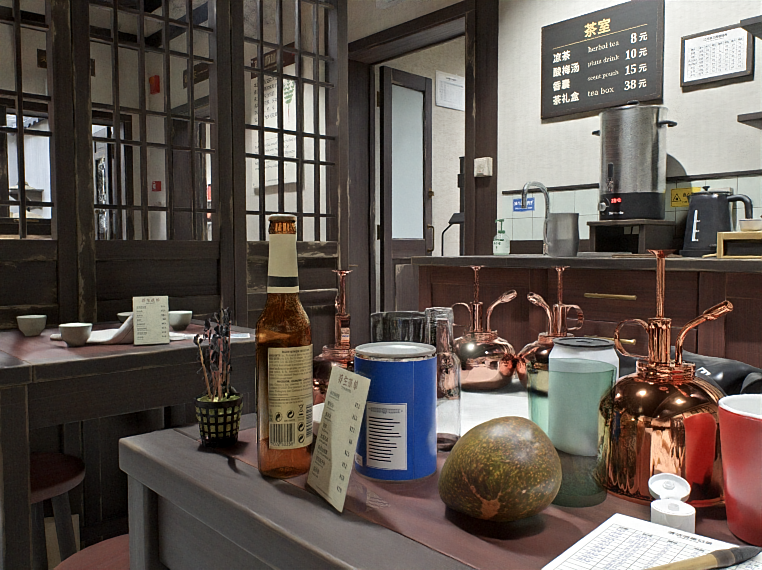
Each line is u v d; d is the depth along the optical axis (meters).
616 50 2.628
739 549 0.396
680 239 2.466
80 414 1.230
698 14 2.407
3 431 1.133
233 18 2.170
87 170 1.880
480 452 0.457
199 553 0.606
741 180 2.311
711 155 2.392
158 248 2.034
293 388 0.563
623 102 2.615
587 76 2.726
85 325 1.356
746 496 0.439
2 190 5.236
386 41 3.640
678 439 0.501
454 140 4.934
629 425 0.520
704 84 2.401
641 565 0.394
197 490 0.562
